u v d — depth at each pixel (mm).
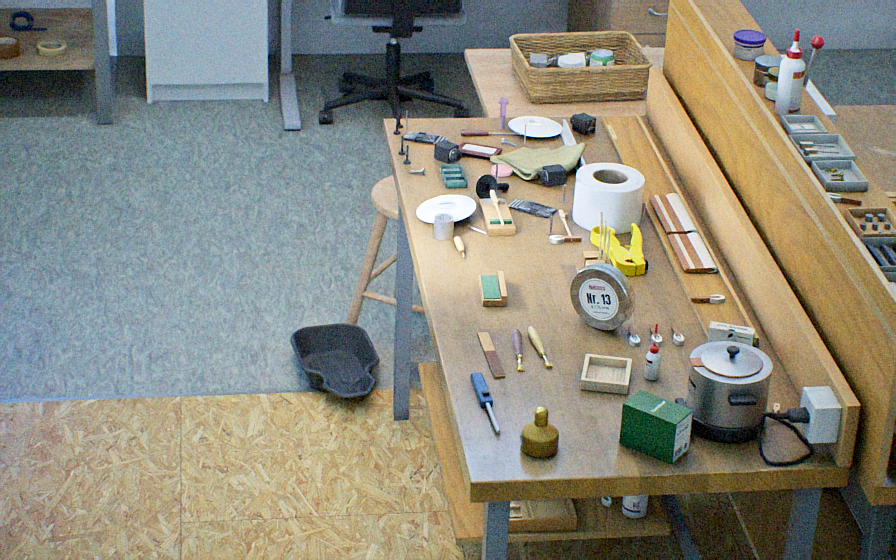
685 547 4321
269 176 6345
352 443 4919
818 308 3588
